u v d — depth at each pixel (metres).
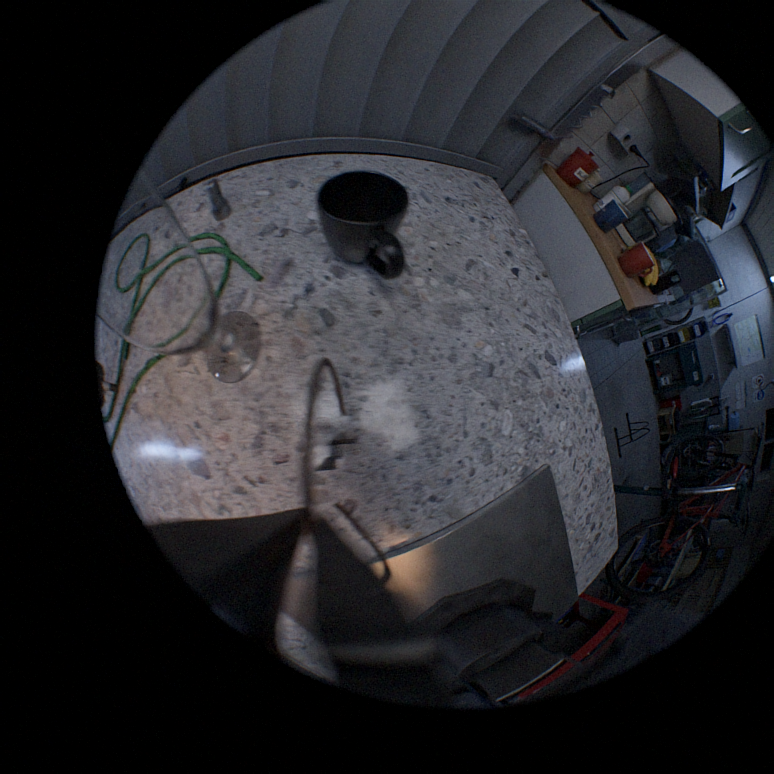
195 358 0.107
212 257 0.133
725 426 1.570
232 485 0.095
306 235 0.206
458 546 0.167
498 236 0.366
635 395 2.169
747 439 1.088
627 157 0.519
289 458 0.139
